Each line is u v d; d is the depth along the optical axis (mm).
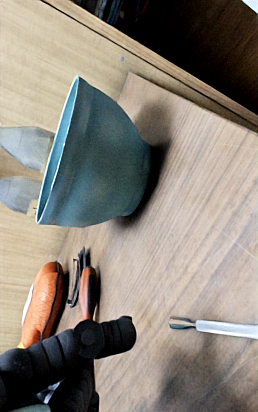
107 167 244
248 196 162
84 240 483
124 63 502
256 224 151
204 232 190
